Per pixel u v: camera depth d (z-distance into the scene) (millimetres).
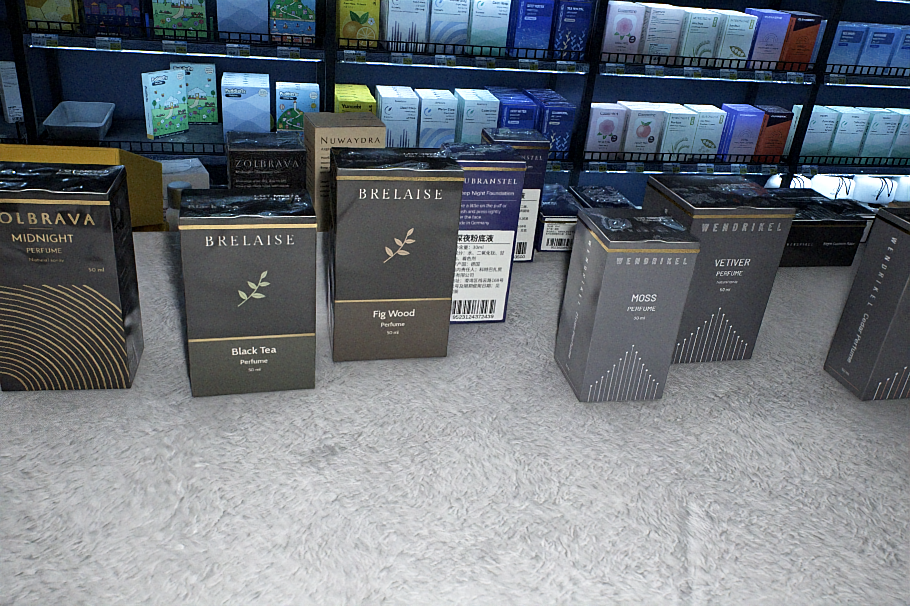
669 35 2772
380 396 446
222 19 2422
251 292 408
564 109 2811
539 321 545
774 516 385
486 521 364
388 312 465
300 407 431
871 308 476
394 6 2521
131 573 320
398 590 324
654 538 364
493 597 325
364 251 444
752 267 486
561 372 487
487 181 486
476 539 353
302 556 335
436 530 356
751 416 463
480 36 2638
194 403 425
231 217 388
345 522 356
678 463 416
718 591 339
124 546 332
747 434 446
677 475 407
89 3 2323
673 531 369
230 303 408
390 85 3001
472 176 482
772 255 485
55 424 400
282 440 403
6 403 412
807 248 665
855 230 667
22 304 397
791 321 581
